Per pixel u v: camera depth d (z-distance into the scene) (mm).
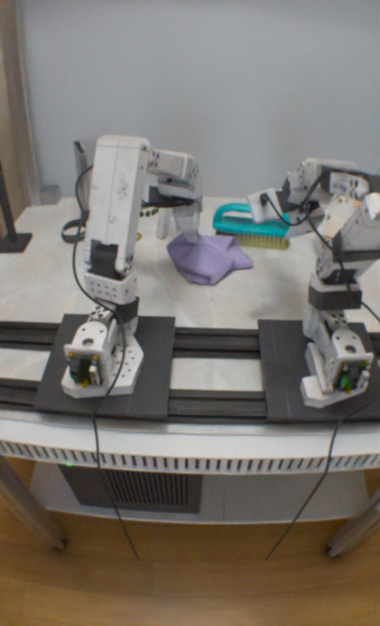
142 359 485
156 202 585
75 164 853
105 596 884
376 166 823
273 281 677
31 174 826
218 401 468
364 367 398
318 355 477
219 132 800
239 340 534
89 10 613
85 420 474
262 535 1029
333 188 370
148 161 407
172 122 787
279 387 469
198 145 822
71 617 828
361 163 823
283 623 828
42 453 464
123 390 456
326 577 919
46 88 726
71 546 987
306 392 445
